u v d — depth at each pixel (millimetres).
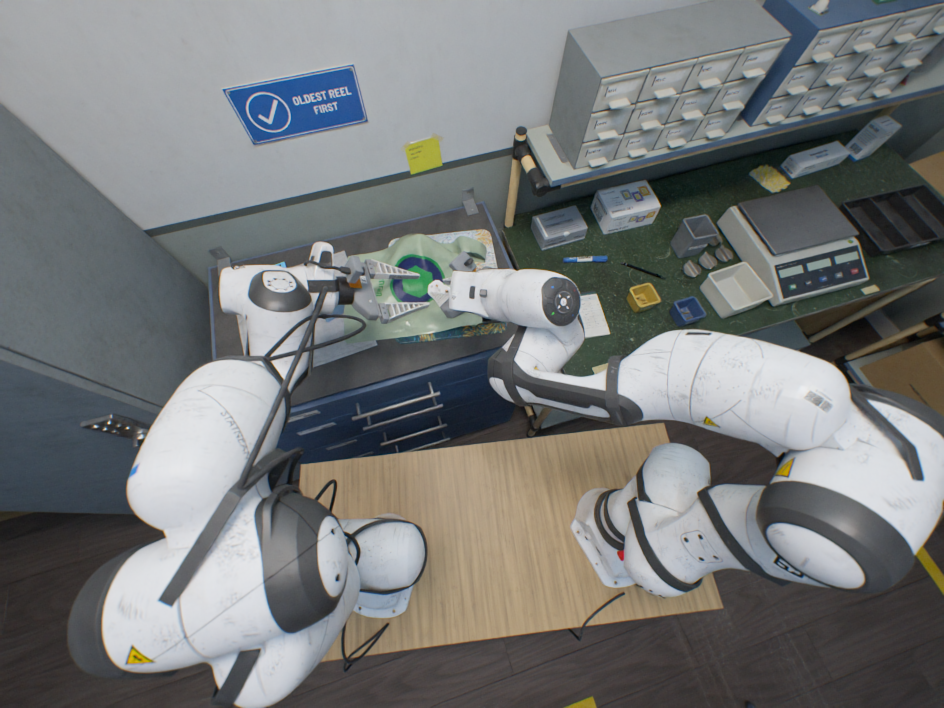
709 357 409
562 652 1530
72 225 742
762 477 1782
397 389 1031
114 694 1493
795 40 852
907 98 1060
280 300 572
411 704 1472
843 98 1010
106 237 822
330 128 880
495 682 1495
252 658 351
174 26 657
